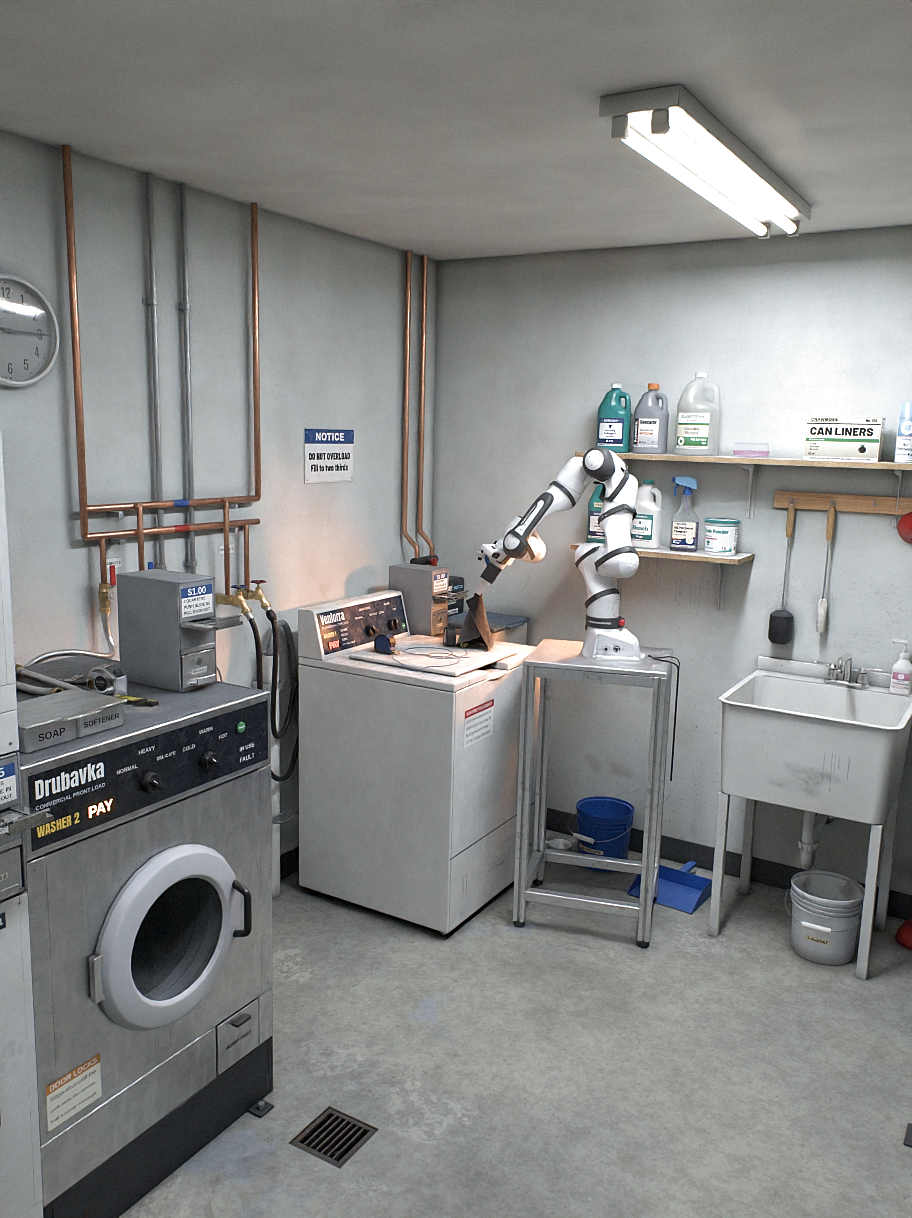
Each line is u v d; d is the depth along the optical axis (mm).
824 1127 2557
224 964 2352
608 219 3355
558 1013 3016
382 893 3531
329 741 3555
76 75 2107
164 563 3117
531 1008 3038
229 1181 2320
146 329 2988
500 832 3668
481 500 4334
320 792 3612
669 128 2113
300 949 3342
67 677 2511
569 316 4003
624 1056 2819
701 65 1948
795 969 3306
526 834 3453
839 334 3499
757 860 3926
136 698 2307
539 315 4069
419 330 4221
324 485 3796
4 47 1964
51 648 2832
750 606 3798
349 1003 3038
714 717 3935
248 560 3419
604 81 2048
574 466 3452
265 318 3417
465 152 2594
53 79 2137
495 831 3631
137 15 1787
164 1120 2295
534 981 3187
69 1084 2042
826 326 3517
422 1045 2842
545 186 2928
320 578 3842
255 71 2047
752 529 3751
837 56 1888
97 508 2855
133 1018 2122
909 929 3476
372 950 3348
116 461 2950
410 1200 2277
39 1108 1986
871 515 3531
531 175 2807
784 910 3714
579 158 2622
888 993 3182
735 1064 2799
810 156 2554
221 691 2418
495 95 2149
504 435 4231
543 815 3797
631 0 1666
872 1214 2279
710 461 3574
